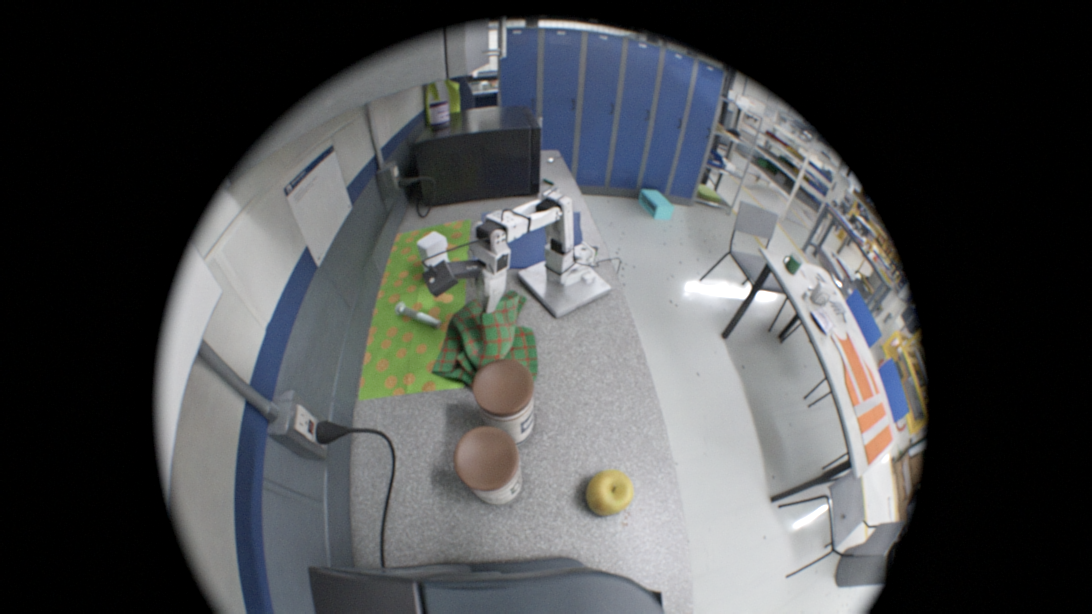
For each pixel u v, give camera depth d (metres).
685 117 1.534
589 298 0.713
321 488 0.441
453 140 0.676
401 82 0.135
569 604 0.175
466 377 0.620
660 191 2.387
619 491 0.497
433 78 0.143
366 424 0.597
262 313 0.296
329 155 0.357
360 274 0.641
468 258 0.791
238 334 0.244
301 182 0.303
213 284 0.097
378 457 0.571
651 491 0.557
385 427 0.596
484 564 0.466
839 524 0.899
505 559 0.505
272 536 0.274
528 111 0.801
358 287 0.644
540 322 0.701
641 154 2.007
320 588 0.167
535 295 0.734
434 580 0.183
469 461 0.420
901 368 1.550
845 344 0.973
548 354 0.668
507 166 0.807
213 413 0.196
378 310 0.719
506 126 0.678
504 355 0.601
